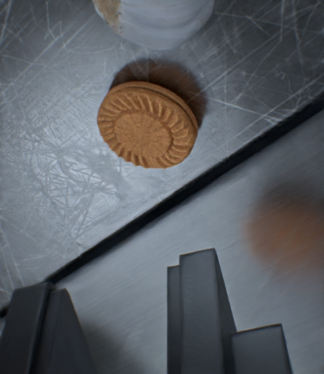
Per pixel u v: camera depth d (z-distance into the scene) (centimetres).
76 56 38.7
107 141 40.2
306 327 28.1
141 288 40.9
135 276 42.4
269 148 38.8
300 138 36.9
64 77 39.8
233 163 46.8
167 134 38.6
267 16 34.5
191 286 11.8
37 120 42.3
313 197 32.9
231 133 39.5
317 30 34.3
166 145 39.1
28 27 38.3
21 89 41.1
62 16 37.3
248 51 35.9
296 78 36.3
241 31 35.3
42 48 38.9
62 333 12.2
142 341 37.3
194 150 40.9
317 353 26.7
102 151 42.6
